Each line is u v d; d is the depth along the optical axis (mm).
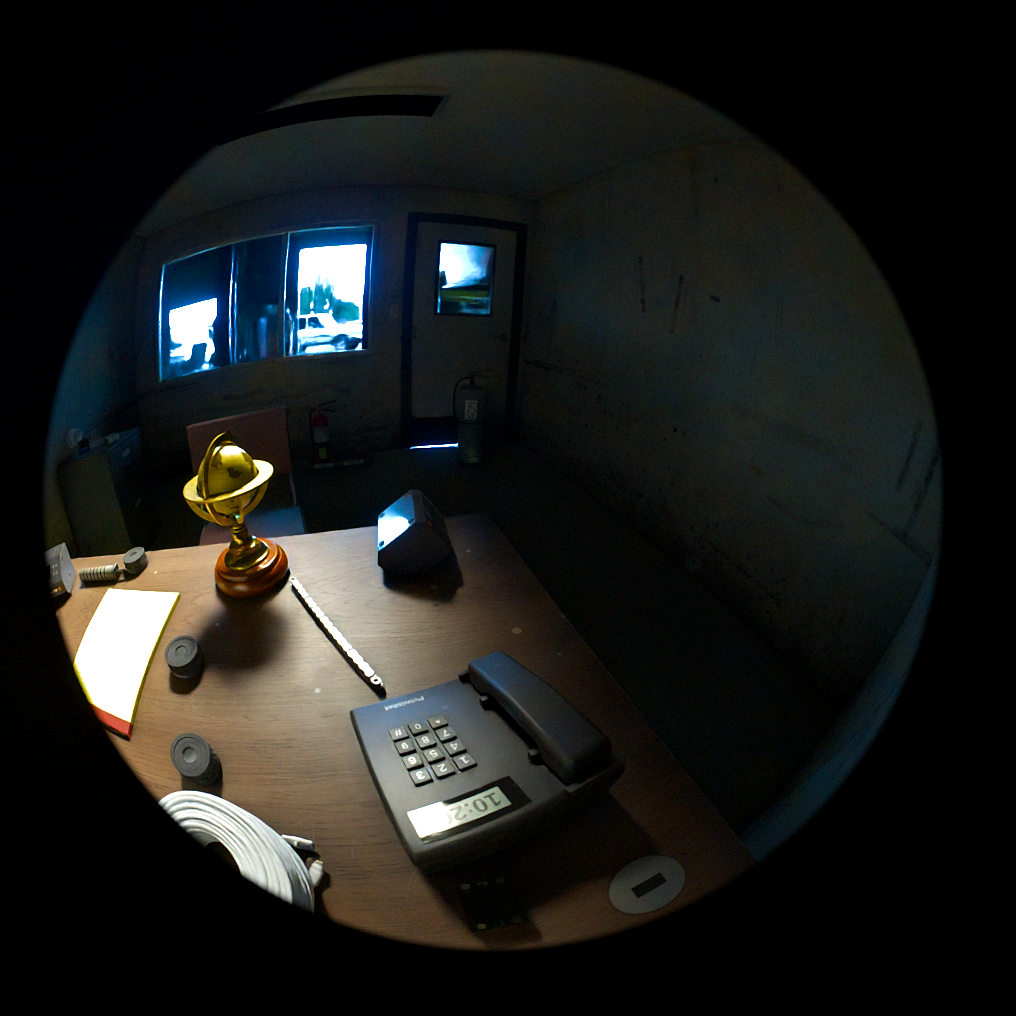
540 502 2524
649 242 1678
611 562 1928
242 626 433
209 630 409
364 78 648
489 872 199
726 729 967
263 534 1099
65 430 1034
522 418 3582
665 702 1121
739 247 1157
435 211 2478
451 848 177
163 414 2312
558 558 1945
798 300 978
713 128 788
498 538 702
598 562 1925
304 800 238
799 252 868
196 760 211
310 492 2464
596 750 238
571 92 852
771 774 733
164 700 278
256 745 279
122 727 196
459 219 2562
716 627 1459
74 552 1137
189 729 260
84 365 1154
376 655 432
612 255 1999
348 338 14552
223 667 361
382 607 513
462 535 704
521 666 352
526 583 586
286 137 1035
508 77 767
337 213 2207
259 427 1134
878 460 787
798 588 1188
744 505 1471
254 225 1964
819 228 700
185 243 1721
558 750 241
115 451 1256
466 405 2891
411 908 151
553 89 848
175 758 199
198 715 283
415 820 201
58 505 975
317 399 2874
